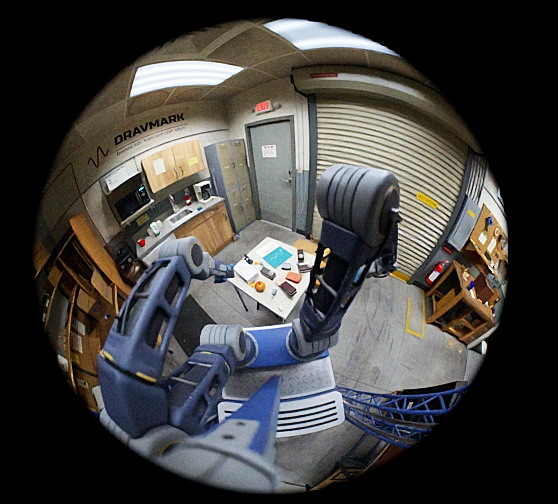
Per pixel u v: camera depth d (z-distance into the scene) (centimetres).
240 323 151.1
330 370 38.6
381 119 61.2
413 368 64.6
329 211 16.1
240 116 152.9
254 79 74.7
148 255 127.1
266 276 104.9
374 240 12.9
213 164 183.5
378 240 13.5
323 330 24.1
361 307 146.9
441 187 54.7
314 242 241.0
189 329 143.9
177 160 128.7
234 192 226.2
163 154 108.1
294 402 28.1
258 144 185.9
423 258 116.4
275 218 281.9
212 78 52.6
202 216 180.3
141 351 7.1
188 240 20.8
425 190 75.4
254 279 104.6
